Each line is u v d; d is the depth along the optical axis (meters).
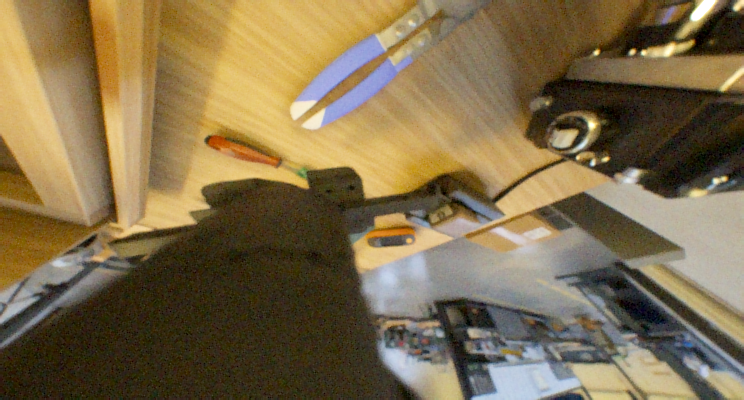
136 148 0.168
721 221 0.415
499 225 0.769
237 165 0.248
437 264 2.597
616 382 7.648
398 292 3.771
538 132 0.182
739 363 1.712
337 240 0.054
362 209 0.104
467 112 0.195
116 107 0.129
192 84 0.173
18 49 0.093
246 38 0.148
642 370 7.400
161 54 0.156
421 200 0.107
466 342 3.814
